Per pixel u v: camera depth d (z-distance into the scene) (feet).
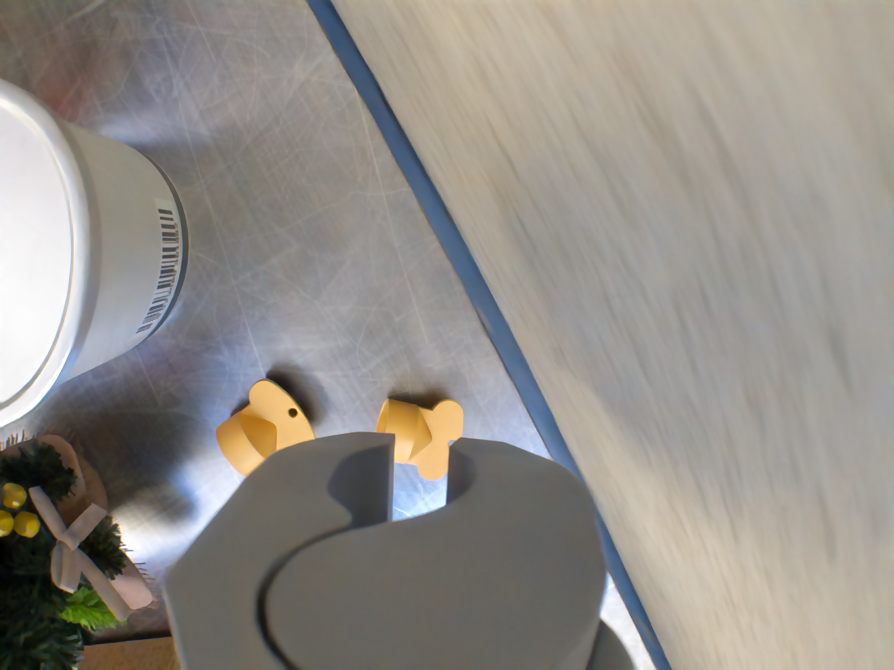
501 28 0.358
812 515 0.293
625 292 0.420
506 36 0.359
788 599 0.374
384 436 0.510
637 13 0.223
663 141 0.268
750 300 0.268
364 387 0.852
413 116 0.739
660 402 0.464
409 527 0.286
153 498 0.812
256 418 0.774
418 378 0.867
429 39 0.502
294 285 0.809
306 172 0.786
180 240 0.710
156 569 0.830
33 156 0.385
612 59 0.266
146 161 0.669
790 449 0.292
